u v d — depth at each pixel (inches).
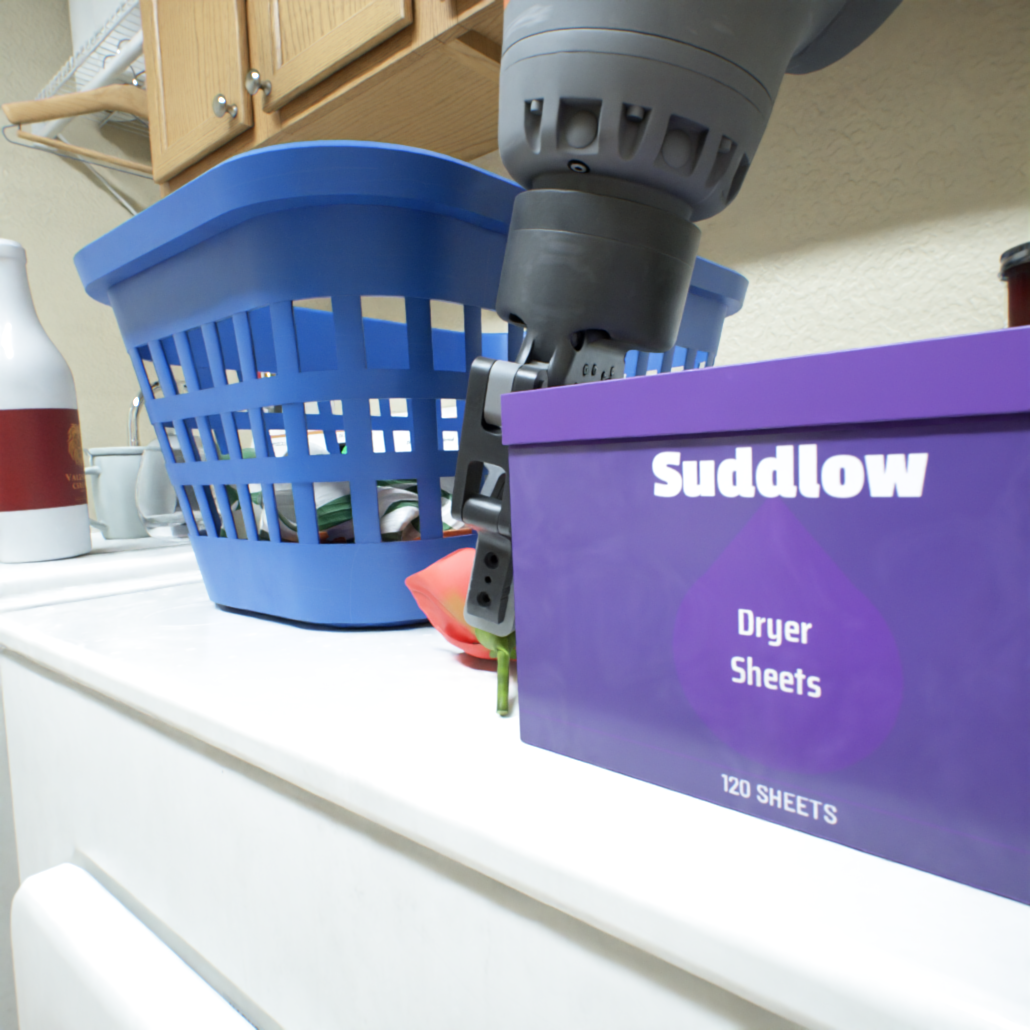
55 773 17.17
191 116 45.45
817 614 6.41
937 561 5.73
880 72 31.30
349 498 16.32
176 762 12.62
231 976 11.89
